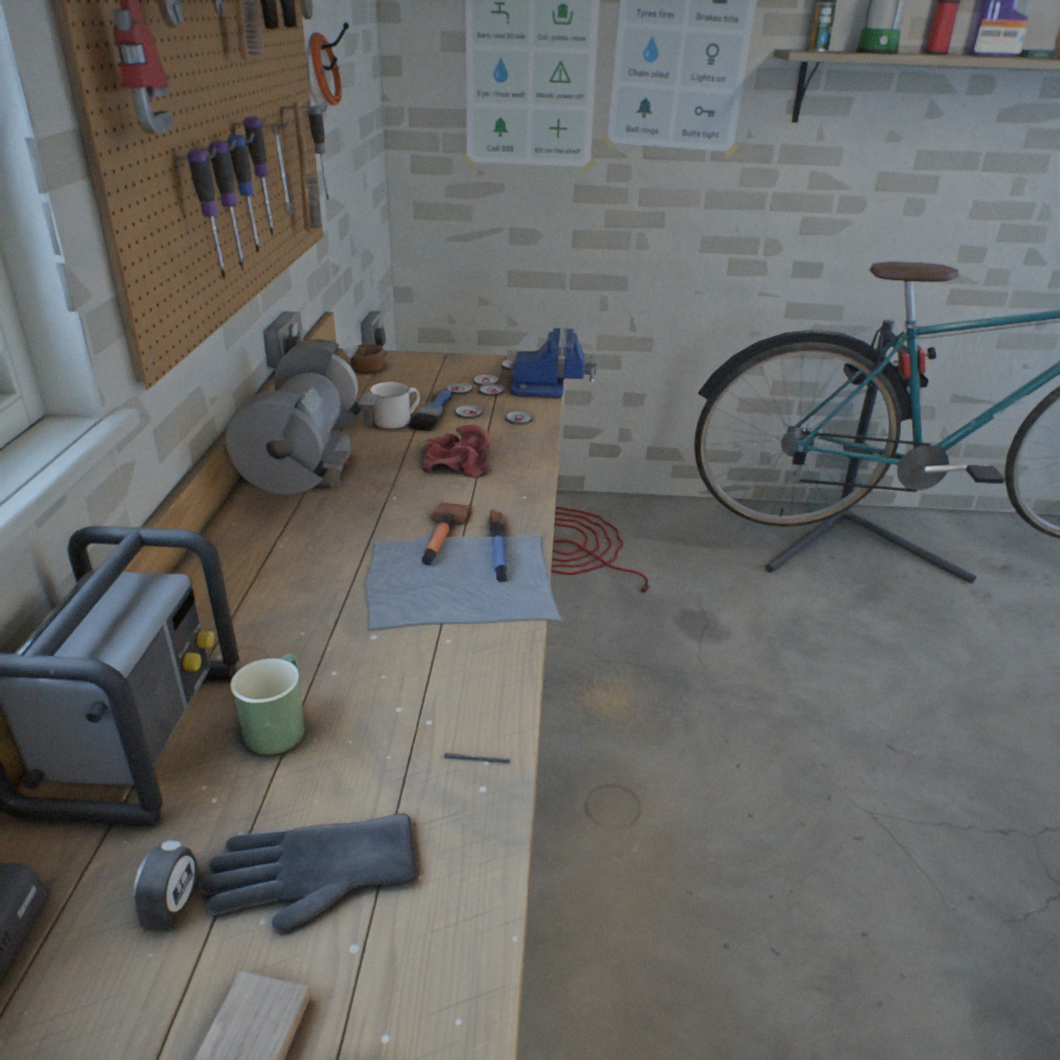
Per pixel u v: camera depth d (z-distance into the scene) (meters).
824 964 1.844
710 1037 1.708
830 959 1.855
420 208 3.066
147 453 1.401
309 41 2.108
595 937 1.884
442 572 1.469
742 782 2.272
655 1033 1.712
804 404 3.358
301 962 0.872
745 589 3.026
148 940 0.888
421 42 2.802
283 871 0.940
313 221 1.992
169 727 1.071
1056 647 2.792
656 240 3.076
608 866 2.040
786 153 2.908
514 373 2.155
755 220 3.023
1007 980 1.824
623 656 2.698
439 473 1.778
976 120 2.826
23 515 1.030
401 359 2.331
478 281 3.186
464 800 1.053
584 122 2.893
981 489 3.502
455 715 1.178
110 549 1.301
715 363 3.295
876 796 2.243
